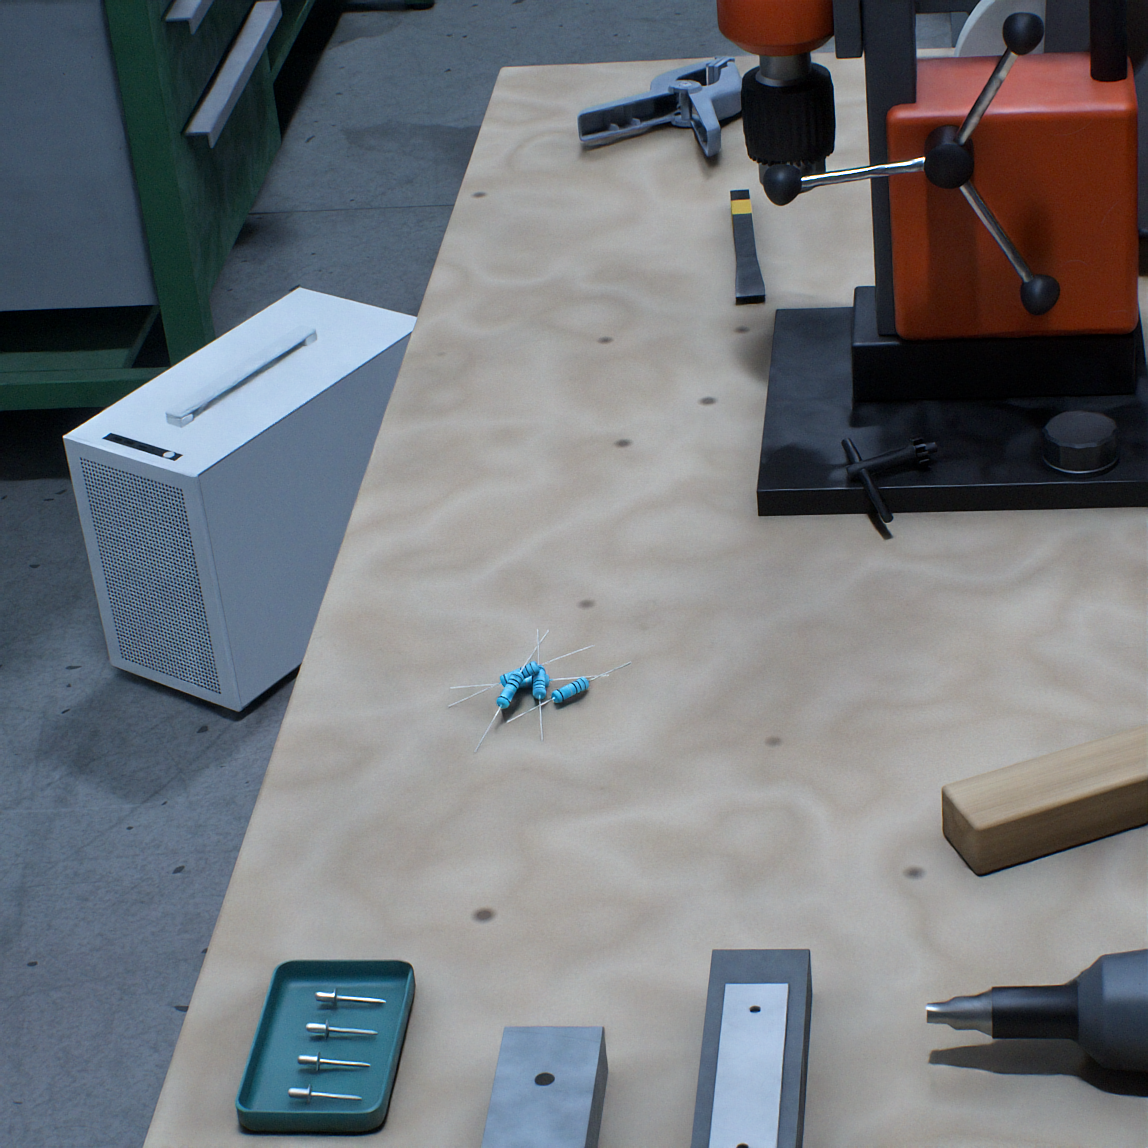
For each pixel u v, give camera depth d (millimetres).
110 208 3566
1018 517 1894
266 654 3296
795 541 1894
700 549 1896
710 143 2385
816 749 1697
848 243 2259
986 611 1804
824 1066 1465
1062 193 1897
